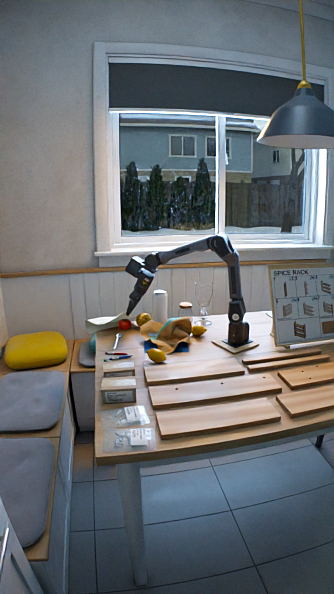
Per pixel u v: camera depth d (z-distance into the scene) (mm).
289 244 2363
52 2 1588
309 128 951
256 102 2013
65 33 1665
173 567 1113
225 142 2135
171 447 800
